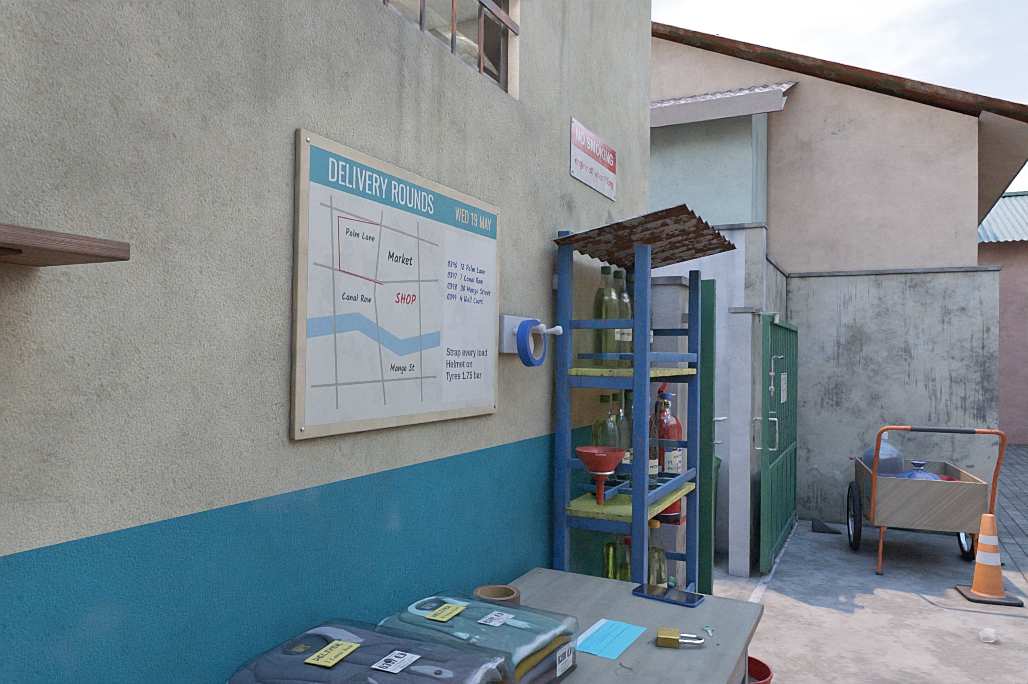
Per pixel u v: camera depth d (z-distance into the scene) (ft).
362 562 4.152
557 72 6.631
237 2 3.324
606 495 6.407
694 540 7.864
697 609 5.130
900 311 18.487
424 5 4.739
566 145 6.831
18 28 2.479
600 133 7.663
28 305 2.513
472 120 5.250
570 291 6.506
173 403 3.032
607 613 5.023
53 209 2.587
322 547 3.852
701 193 18.583
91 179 2.712
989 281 17.630
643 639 4.570
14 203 2.471
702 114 17.573
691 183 18.706
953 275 17.976
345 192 3.942
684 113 17.774
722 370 16.132
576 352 7.084
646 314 6.134
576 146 7.020
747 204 18.056
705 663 4.224
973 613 12.386
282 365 3.586
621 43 8.272
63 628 2.627
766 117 20.358
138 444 2.890
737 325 14.451
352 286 3.998
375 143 4.240
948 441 17.944
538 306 6.286
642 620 4.899
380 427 4.232
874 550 16.406
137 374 2.884
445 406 4.865
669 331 8.091
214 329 3.218
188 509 3.101
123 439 2.832
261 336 3.463
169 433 3.016
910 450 18.316
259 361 3.453
